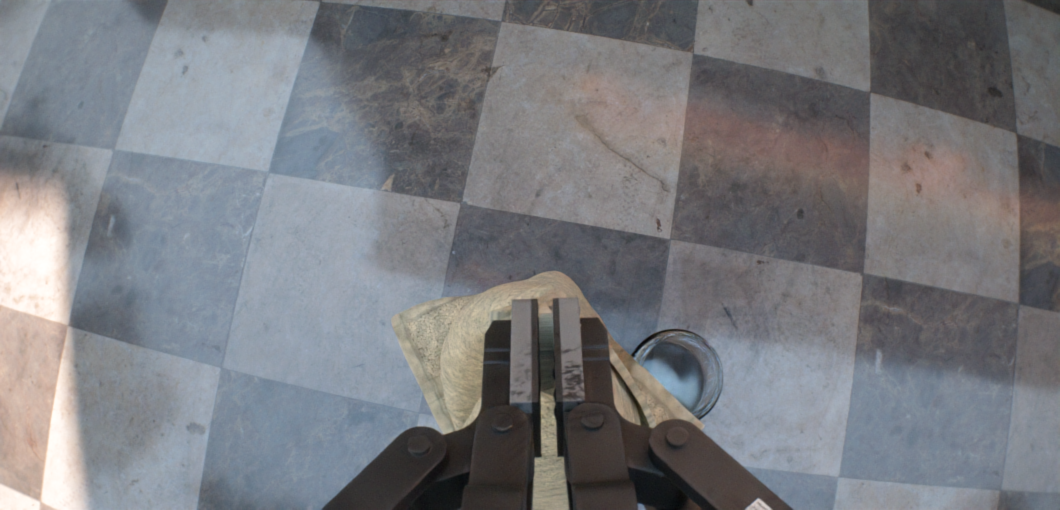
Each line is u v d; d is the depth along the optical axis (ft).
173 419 2.039
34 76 2.305
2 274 2.144
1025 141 2.187
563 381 0.599
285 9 2.319
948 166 2.169
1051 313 2.058
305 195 2.177
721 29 2.275
